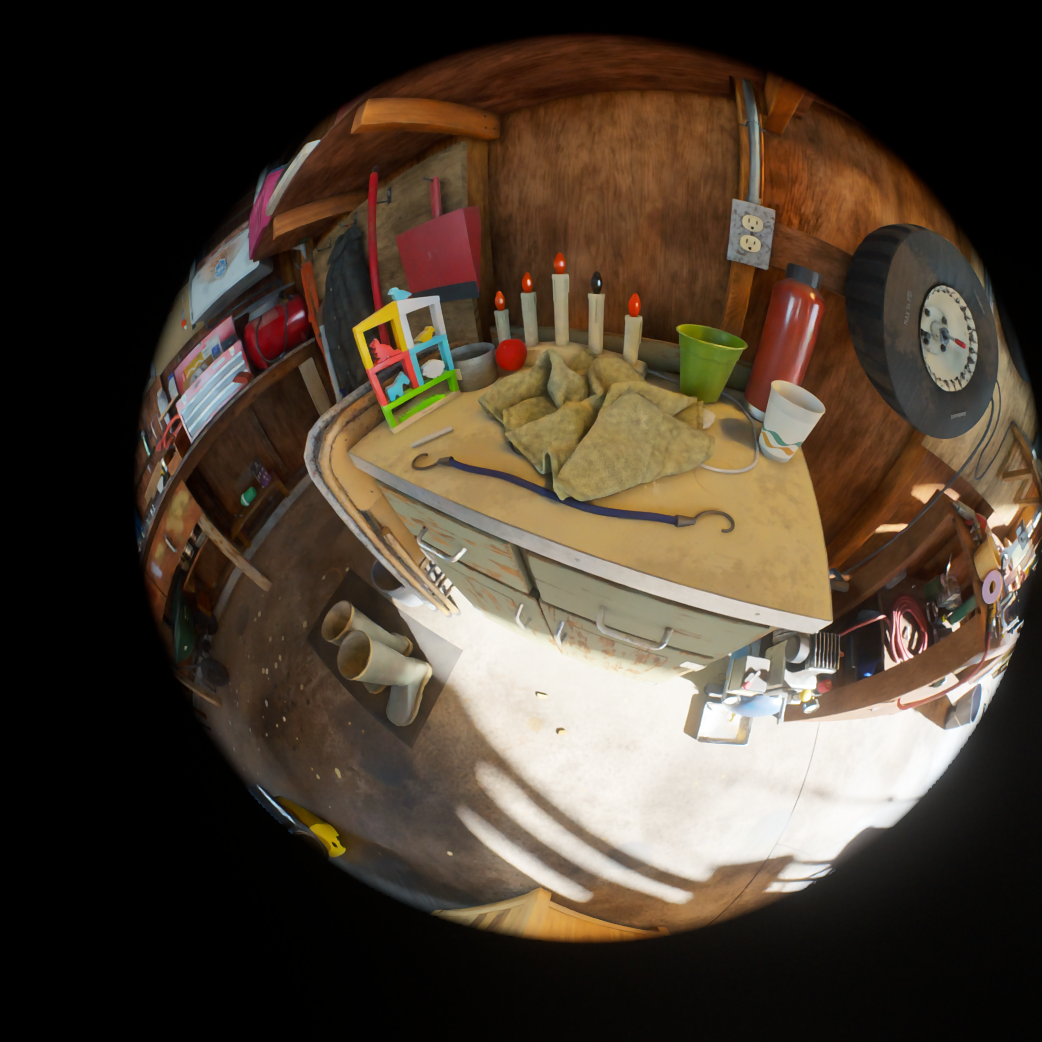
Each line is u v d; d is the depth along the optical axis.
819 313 0.253
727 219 0.328
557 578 0.322
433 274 0.468
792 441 0.303
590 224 0.430
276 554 0.985
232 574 0.728
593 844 0.360
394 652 0.620
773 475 0.319
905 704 0.353
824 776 0.369
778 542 0.249
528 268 0.546
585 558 0.251
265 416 0.985
